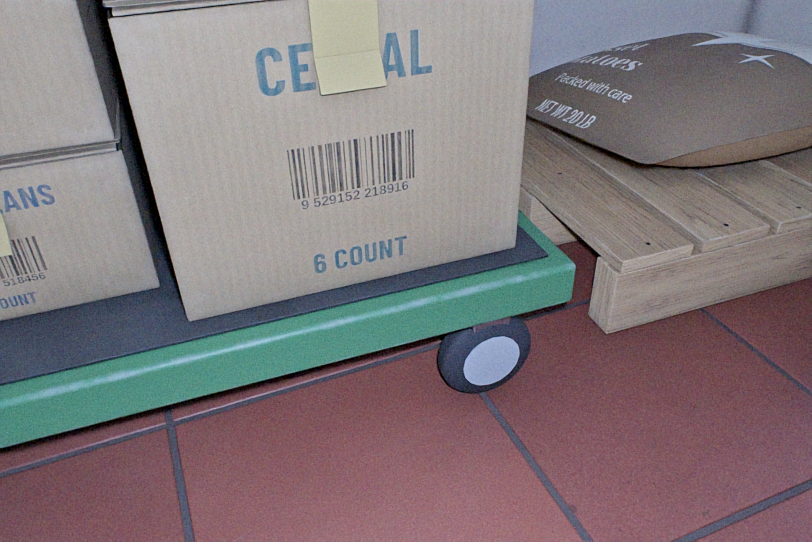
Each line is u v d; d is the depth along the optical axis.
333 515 0.595
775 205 0.821
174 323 0.552
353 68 0.479
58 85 0.476
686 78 0.792
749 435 0.658
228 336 0.542
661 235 0.771
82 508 0.607
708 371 0.733
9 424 0.497
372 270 0.588
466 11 0.493
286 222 0.533
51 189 0.517
